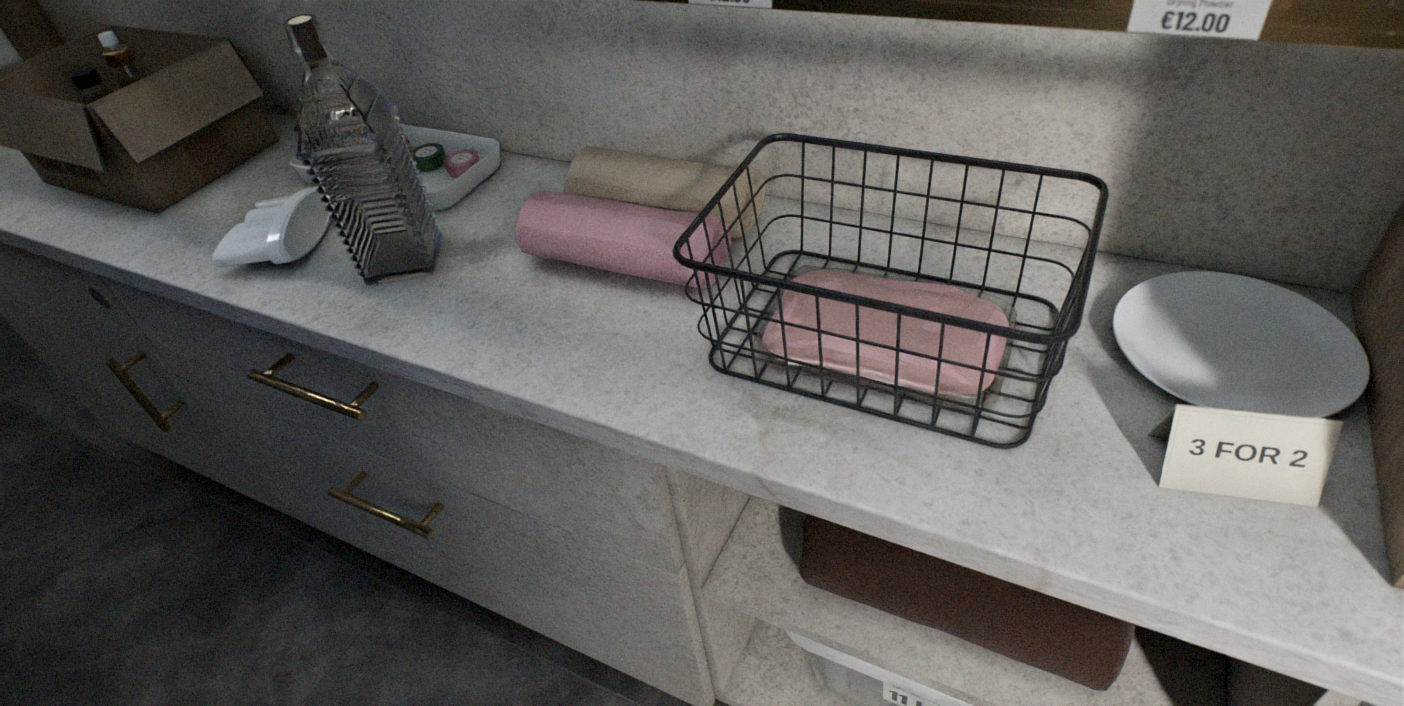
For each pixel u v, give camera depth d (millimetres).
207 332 935
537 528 860
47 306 1164
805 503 560
